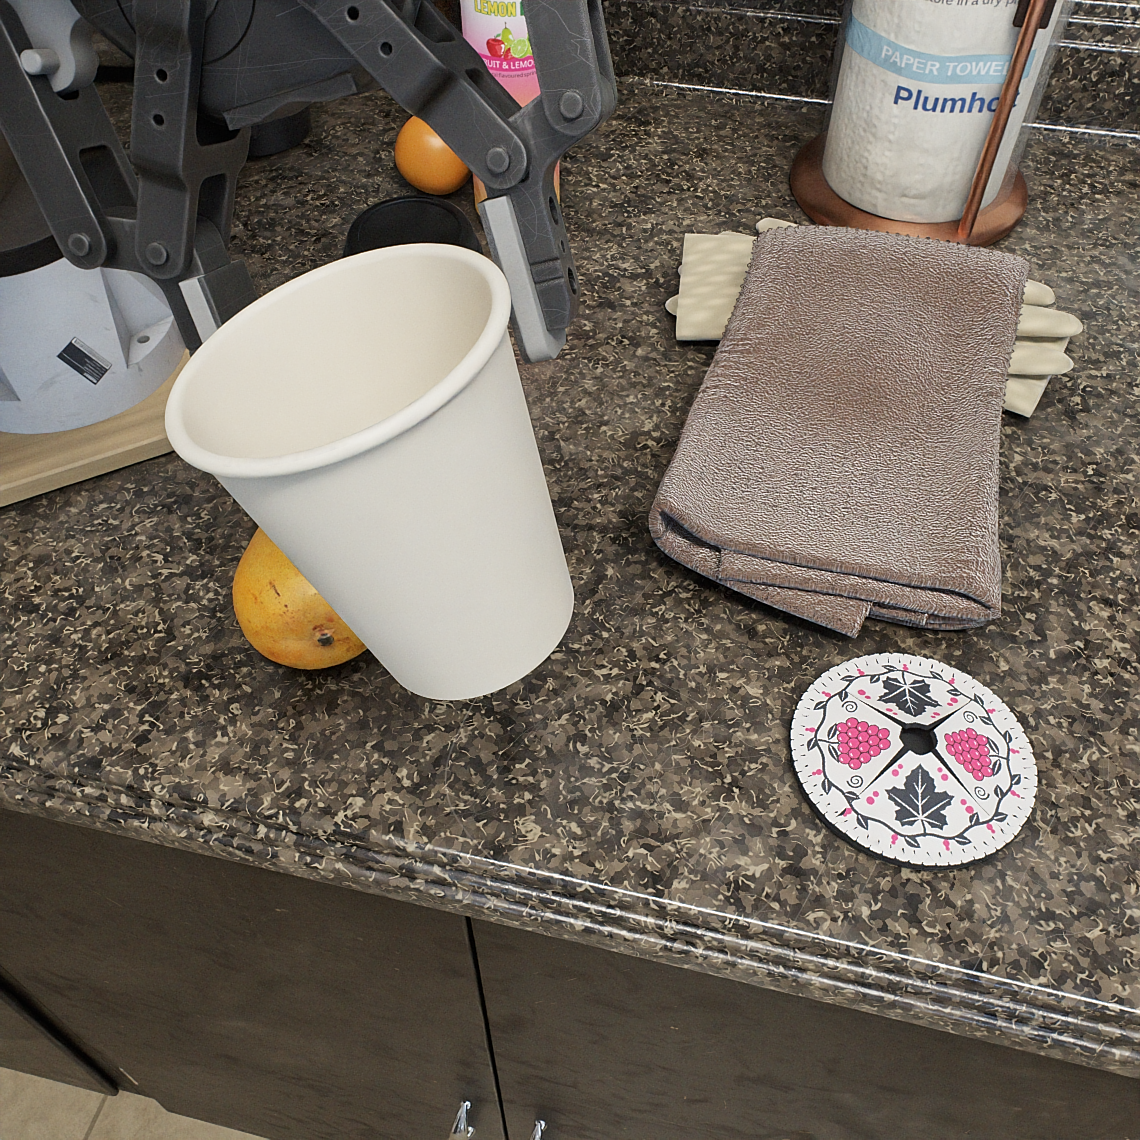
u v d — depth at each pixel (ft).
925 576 1.593
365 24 0.739
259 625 1.495
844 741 1.517
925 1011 1.381
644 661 1.635
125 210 0.891
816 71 2.570
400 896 1.508
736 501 1.689
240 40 0.777
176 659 1.640
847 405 1.799
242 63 0.784
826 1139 2.171
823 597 1.621
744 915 1.391
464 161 0.782
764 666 1.629
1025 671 1.622
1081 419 1.955
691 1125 2.327
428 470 0.746
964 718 1.535
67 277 1.759
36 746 1.547
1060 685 1.607
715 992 1.727
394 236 1.715
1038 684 1.608
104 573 1.743
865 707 1.540
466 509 0.786
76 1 0.788
